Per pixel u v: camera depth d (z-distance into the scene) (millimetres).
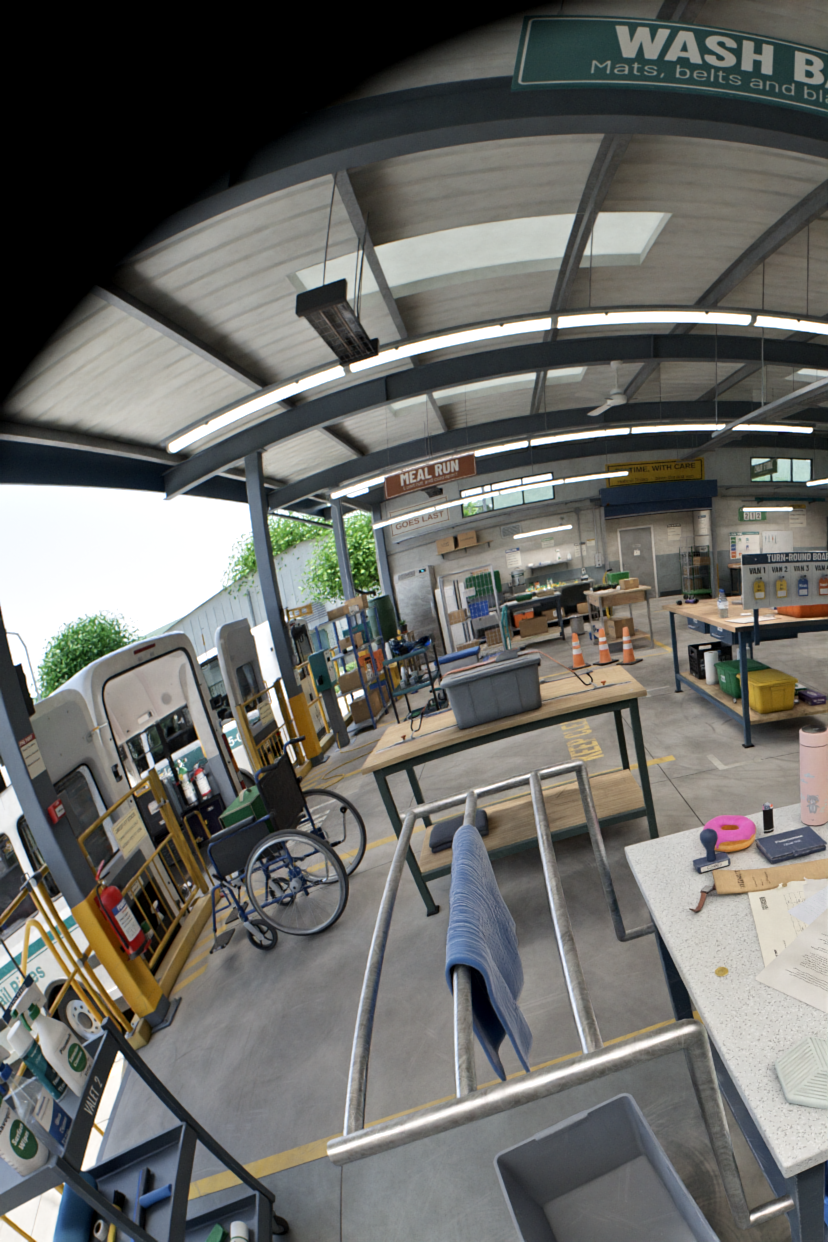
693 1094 1674
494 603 7660
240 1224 940
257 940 2220
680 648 6929
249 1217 1003
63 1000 1717
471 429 5100
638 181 1076
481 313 2226
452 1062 1717
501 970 628
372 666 5623
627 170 941
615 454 8626
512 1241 1271
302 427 2334
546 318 1610
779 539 11414
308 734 4289
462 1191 1362
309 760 4416
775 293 2995
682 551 12816
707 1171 1478
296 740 2049
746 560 2962
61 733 966
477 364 2936
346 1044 1736
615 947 2191
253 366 1198
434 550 8027
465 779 3656
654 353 3684
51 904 947
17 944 1243
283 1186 1249
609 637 7049
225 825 1767
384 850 2889
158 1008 1652
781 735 4035
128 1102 1294
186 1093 1421
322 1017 1832
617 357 3559
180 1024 1703
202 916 2318
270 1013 1823
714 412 6625
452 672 2003
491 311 2257
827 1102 616
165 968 1870
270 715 3569
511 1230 1294
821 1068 652
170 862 3029
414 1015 1873
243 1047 1659
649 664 6207
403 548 7633
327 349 1620
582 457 8277
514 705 2100
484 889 617
